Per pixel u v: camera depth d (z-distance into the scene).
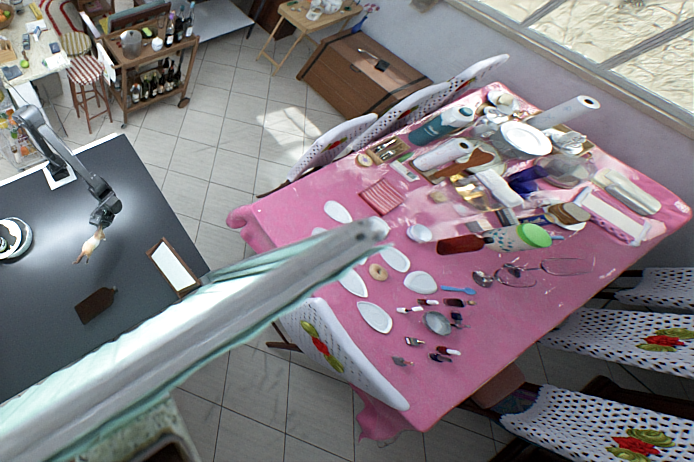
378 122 1.720
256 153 2.552
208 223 2.251
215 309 0.366
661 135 1.547
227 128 2.693
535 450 1.540
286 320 1.406
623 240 1.370
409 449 1.594
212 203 2.331
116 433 0.455
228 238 2.190
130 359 0.362
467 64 2.116
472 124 1.651
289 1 2.615
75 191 1.459
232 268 0.912
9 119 1.964
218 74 3.039
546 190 1.507
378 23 2.519
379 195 1.504
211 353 0.357
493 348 1.172
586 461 1.036
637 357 1.131
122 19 2.113
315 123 2.697
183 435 0.452
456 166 1.441
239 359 1.815
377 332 1.215
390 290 1.293
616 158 1.571
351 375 1.093
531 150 1.539
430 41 2.252
